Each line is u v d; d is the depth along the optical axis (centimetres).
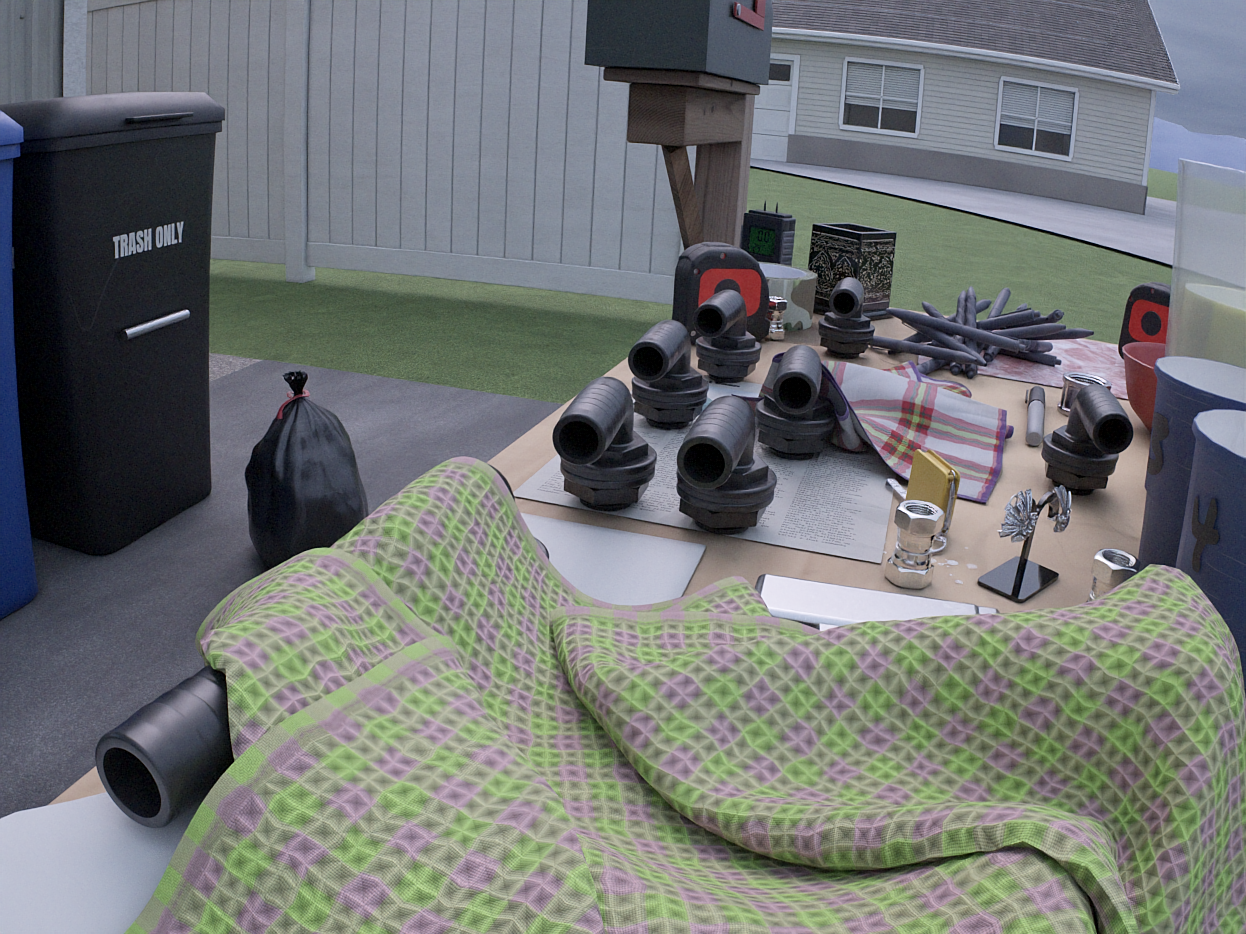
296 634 24.7
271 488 200.8
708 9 118.1
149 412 212.8
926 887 19.6
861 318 88.8
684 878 22.5
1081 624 27.7
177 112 195.2
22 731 144.9
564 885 18.9
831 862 22.8
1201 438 34.8
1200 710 24.1
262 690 22.4
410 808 21.3
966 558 50.7
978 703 28.0
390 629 29.4
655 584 46.0
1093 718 26.0
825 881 22.8
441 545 33.0
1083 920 16.7
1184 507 43.9
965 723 28.1
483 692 31.2
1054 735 26.6
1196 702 24.3
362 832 20.5
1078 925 16.5
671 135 132.7
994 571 48.7
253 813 20.1
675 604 39.1
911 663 29.2
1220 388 47.9
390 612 29.9
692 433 44.1
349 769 21.8
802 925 19.5
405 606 30.5
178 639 178.9
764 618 36.5
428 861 20.1
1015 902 17.3
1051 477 60.5
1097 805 25.7
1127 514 57.5
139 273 199.1
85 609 185.1
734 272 88.6
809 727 28.9
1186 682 24.7
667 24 120.4
